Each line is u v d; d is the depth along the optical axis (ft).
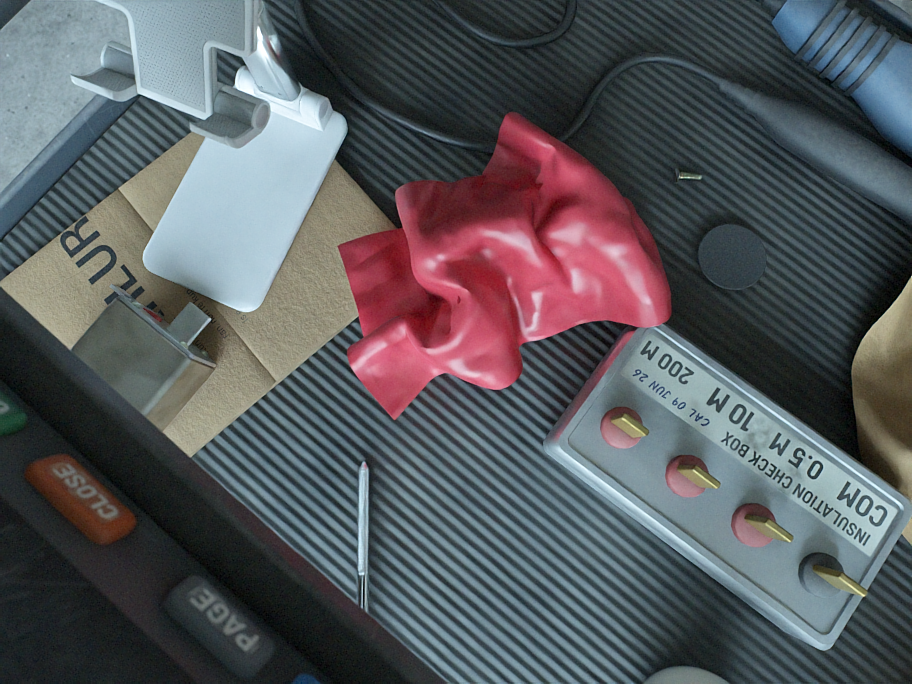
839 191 1.052
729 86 1.044
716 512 0.857
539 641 0.931
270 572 0.510
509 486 0.970
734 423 0.877
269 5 1.117
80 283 1.015
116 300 0.910
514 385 0.997
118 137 1.074
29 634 0.362
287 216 1.013
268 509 0.966
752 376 0.998
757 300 1.020
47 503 0.452
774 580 0.841
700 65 1.054
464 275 0.870
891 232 1.039
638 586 0.944
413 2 1.117
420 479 0.973
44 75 4.173
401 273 1.006
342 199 1.038
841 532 0.851
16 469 0.459
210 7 0.672
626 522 0.960
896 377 0.988
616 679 0.921
